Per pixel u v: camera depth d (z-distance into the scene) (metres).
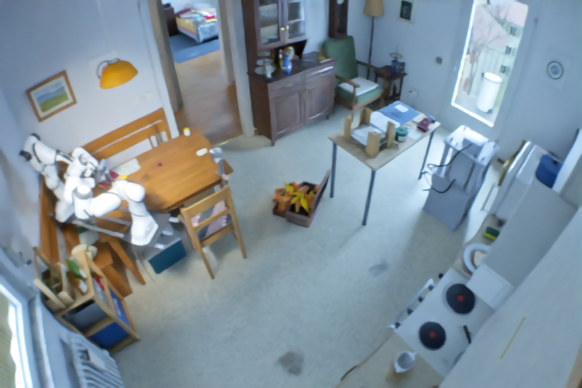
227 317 2.275
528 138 3.200
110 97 2.569
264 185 3.386
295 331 2.204
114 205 1.557
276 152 3.815
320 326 2.234
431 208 2.999
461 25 3.289
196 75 5.677
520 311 0.483
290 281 2.530
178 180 2.334
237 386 1.876
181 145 2.678
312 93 3.807
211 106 4.715
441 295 1.484
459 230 2.883
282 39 3.278
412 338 1.325
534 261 0.751
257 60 3.466
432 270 2.566
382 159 2.524
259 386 1.884
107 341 1.882
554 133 2.877
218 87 5.218
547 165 1.507
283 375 1.950
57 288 1.459
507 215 1.759
